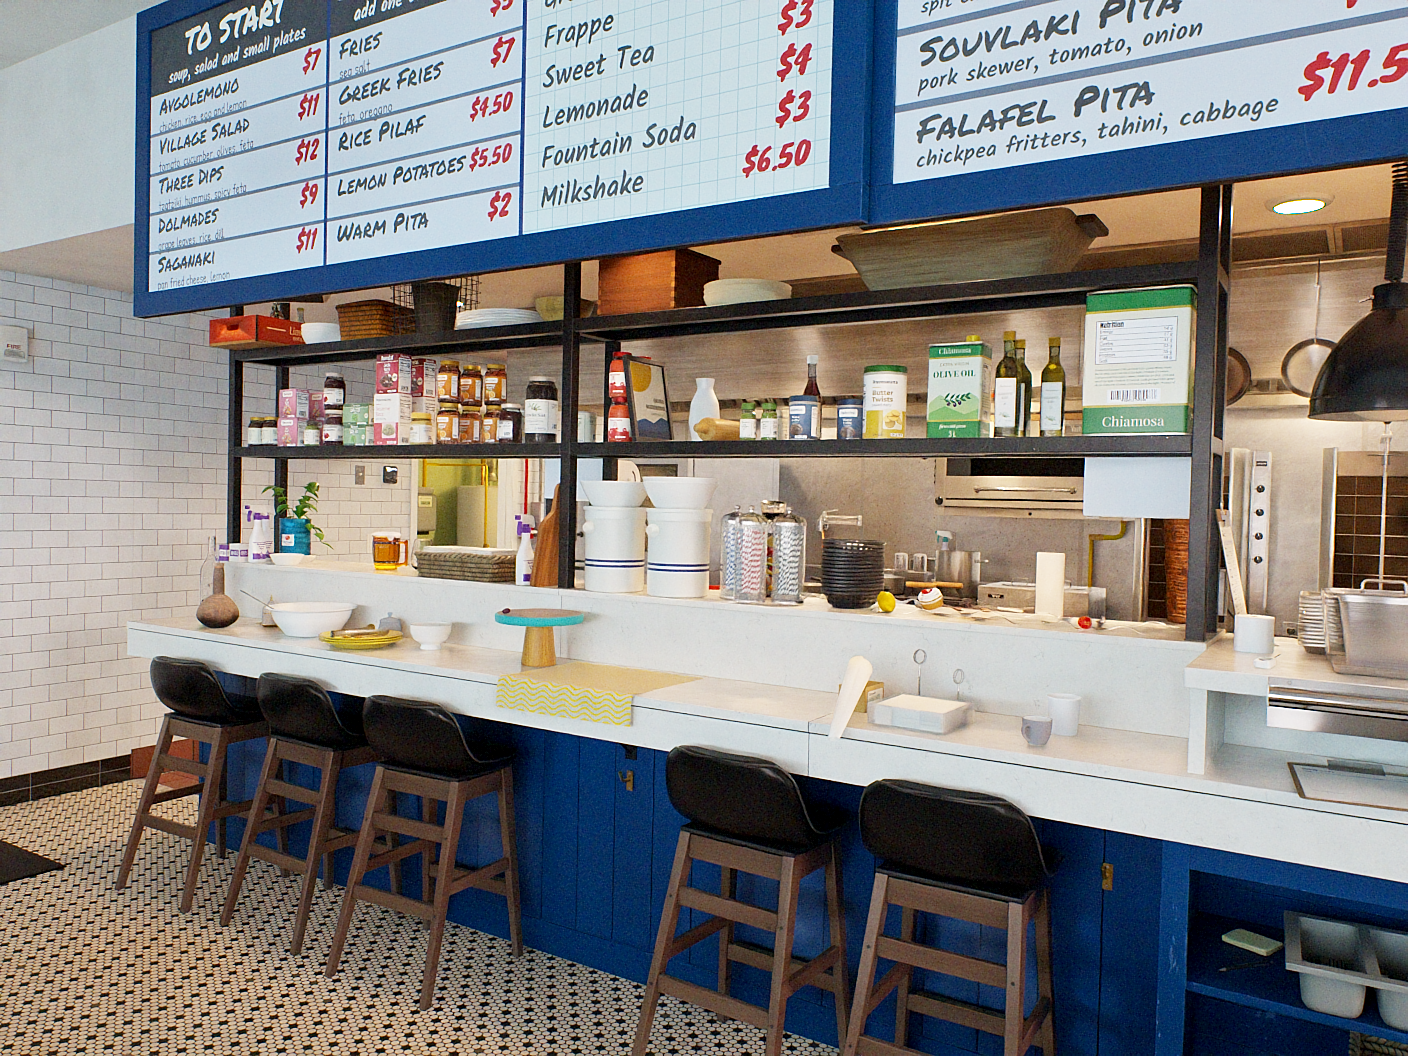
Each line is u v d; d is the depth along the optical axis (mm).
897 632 2748
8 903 3583
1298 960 1969
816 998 2793
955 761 2275
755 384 4958
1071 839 2437
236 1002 2928
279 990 3004
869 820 2330
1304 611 2281
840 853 2652
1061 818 2156
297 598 4067
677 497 3127
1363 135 1669
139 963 3154
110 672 5032
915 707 2413
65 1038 2715
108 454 4989
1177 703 2388
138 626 3970
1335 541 4572
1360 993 1929
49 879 3810
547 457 3691
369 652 3369
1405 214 2025
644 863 3091
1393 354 1950
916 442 2732
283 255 3079
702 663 3073
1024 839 2156
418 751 3040
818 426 3082
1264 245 3604
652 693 2771
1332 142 1691
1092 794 2123
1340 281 3692
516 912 3249
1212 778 2021
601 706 2770
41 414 4732
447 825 3020
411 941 3355
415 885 3606
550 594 3363
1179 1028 2073
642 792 3093
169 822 3680
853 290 4524
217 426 5456
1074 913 2435
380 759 3526
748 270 4238
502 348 3801
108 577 5008
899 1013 2593
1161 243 3614
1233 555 2589
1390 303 2020
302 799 3405
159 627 3895
